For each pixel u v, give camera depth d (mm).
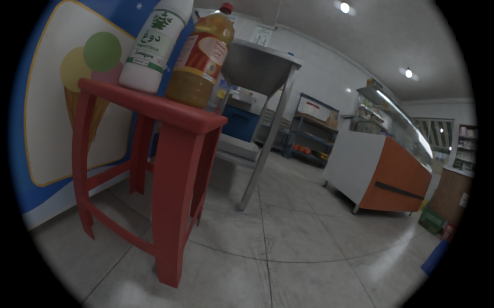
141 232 285
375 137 820
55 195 99
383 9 822
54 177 105
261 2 2144
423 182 662
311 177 1675
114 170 296
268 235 482
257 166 578
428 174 647
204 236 388
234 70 894
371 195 706
